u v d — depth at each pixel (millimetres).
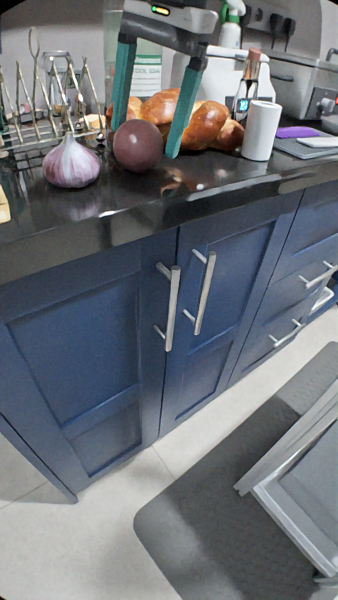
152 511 831
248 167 396
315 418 483
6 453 906
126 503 845
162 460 947
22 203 275
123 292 394
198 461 952
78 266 314
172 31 231
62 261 274
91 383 483
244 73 420
